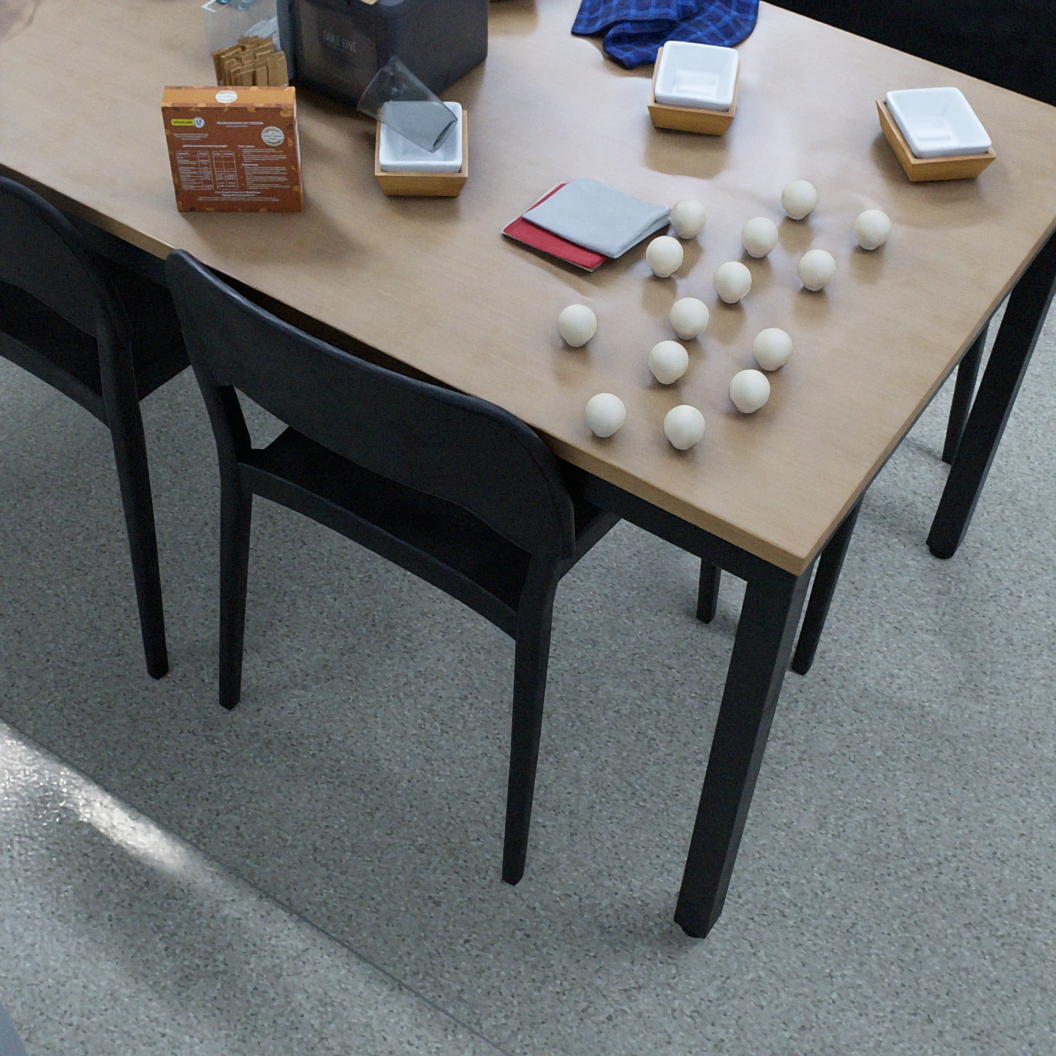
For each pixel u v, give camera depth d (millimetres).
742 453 1438
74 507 2348
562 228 1620
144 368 1895
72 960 1871
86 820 1997
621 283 1592
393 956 1889
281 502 1808
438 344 1522
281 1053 1805
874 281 1608
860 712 2150
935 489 2435
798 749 2107
